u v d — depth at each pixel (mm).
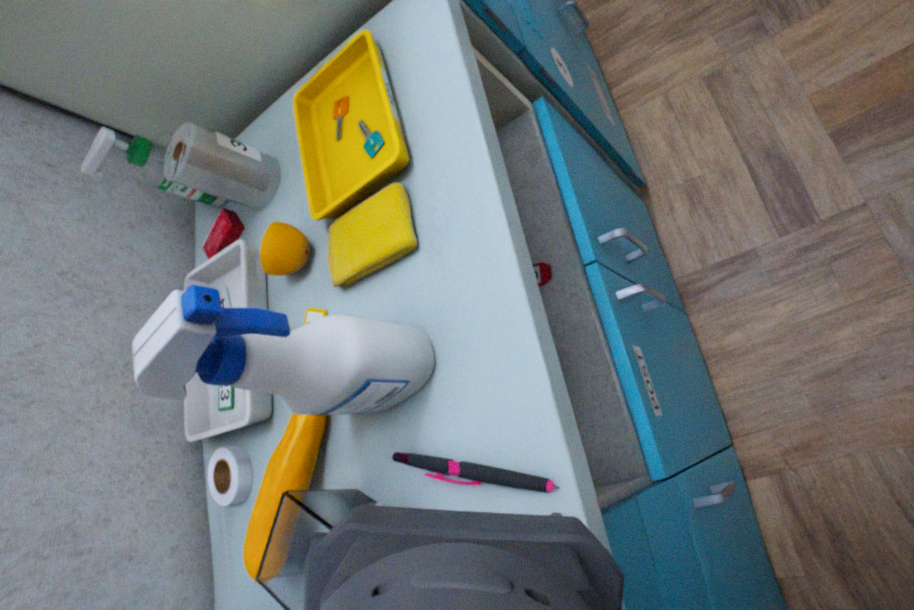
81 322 546
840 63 1043
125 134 672
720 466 811
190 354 277
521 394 375
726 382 1069
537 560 169
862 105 1007
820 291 998
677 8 1277
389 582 114
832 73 1048
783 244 1053
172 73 586
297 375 341
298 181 580
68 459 496
